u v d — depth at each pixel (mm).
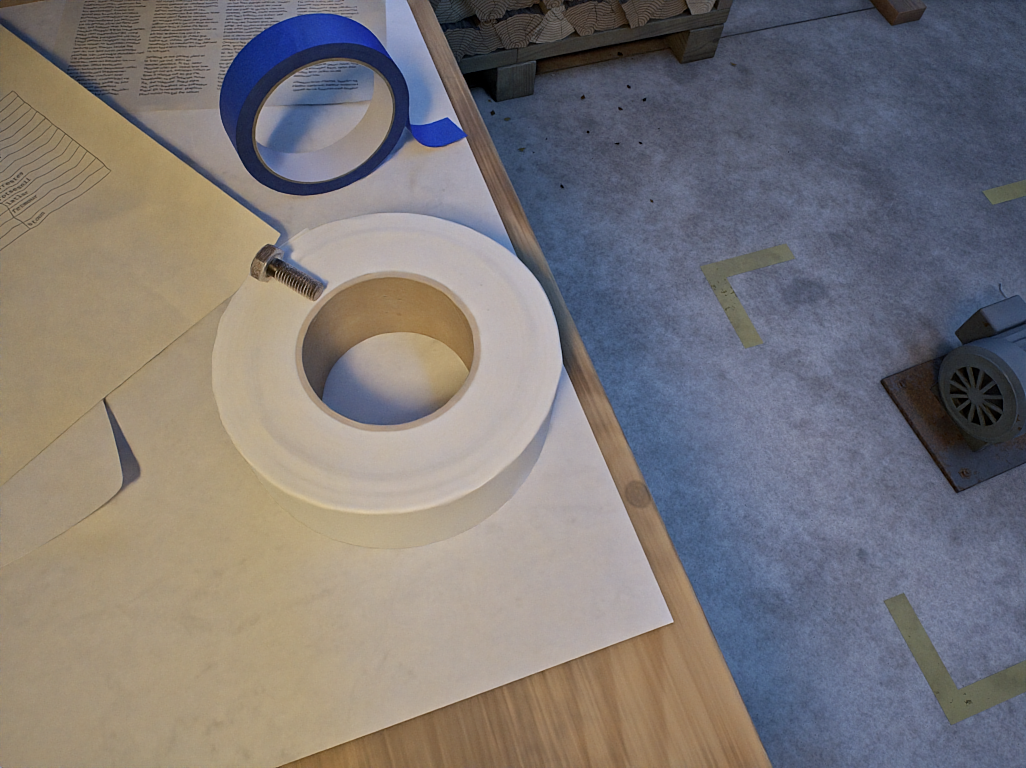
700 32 1709
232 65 372
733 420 1360
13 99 461
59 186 436
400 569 348
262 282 351
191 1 514
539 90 1712
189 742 311
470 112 484
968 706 1158
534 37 1575
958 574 1253
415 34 512
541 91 1711
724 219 1571
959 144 1710
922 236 1580
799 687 1159
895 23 1883
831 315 1476
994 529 1293
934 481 1328
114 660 324
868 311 1485
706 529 1265
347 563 348
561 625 341
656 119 1691
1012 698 1167
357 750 315
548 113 1681
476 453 318
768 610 1210
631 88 1731
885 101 1760
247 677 324
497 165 465
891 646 1194
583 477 373
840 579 1239
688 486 1298
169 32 499
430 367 397
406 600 342
